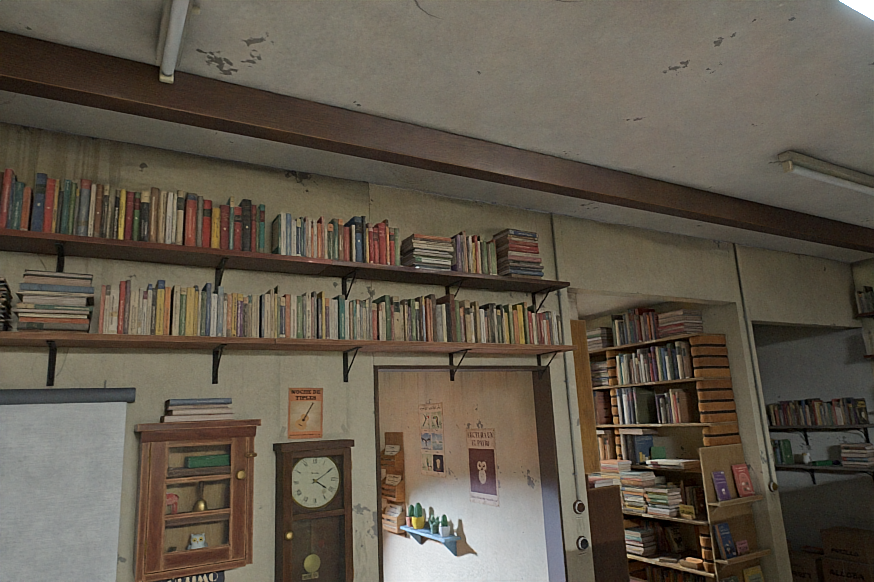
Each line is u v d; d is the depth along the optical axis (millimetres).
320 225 2750
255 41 1955
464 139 2670
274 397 2685
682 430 4895
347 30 1921
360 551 2735
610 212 3817
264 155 2782
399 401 5333
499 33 1973
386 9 1832
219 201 2744
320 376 2811
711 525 4082
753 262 4769
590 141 2796
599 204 3658
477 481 4170
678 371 4629
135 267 2510
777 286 4868
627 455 4979
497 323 3136
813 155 3076
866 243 4356
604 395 5432
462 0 1808
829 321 5155
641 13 1906
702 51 2126
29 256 2330
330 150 2421
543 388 3503
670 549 4718
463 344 2956
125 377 2408
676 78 2293
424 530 4622
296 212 2920
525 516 3689
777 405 5869
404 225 3213
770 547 4205
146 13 1800
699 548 4460
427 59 2097
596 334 5411
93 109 2318
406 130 2522
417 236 3006
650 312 4878
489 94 2345
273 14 1830
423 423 4912
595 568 3570
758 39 2071
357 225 2836
